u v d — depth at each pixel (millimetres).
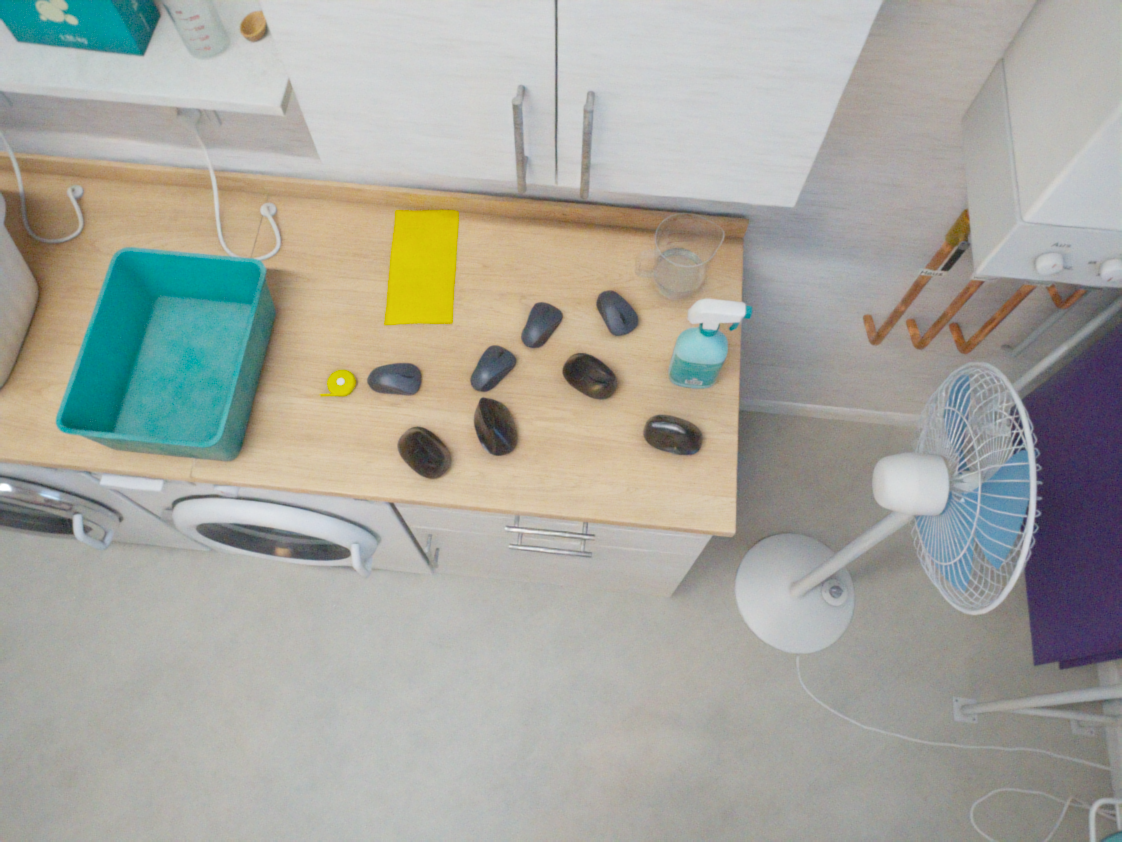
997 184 1245
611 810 2155
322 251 1712
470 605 2342
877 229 1703
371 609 2336
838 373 2305
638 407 1591
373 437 1565
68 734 2212
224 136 1645
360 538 1887
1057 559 1833
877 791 2176
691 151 1098
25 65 1243
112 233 1724
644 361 1626
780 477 2486
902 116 1415
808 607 2313
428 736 2217
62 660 2280
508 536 1825
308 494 1678
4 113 1649
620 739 2217
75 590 2350
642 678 2274
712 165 1119
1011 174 1205
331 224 1736
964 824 2149
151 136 1668
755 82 979
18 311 1591
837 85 971
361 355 1627
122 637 2304
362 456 1551
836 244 1764
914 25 1246
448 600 2347
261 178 1717
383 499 1535
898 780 2186
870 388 2369
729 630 2323
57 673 2268
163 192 1762
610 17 915
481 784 2175
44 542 2399
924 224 1673
